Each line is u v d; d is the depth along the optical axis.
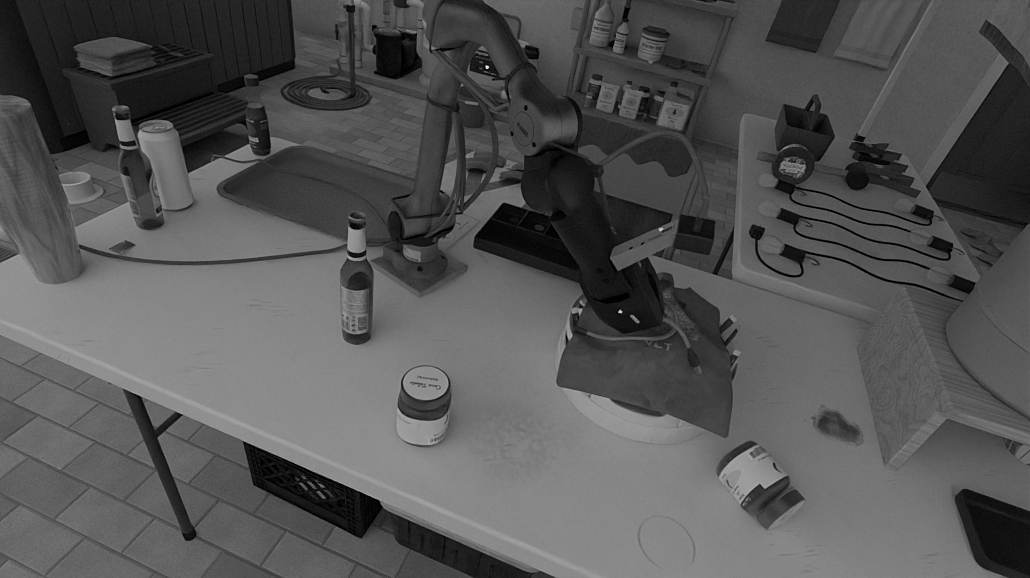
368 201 1.241
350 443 0.750
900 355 0.918
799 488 0.802
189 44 3.046
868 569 0.717
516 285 1.083
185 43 3.021
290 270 1.017
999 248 3.314
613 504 0.736
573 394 0.854
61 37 2.430
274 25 3.594
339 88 3.722
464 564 1.325
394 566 1.352
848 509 0.786
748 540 0.724
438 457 0.753
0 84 2.354
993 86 3.293
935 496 0.827
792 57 3.552
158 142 1.015
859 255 1.393
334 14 4.448
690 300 0.915
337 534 1.392
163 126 1.036
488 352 0.926
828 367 1.028
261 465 1.377
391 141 3.225
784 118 1.900
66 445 1.470
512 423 0.817
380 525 1.426
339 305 0.962
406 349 0.903
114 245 0.998
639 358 0.781
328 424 0.768
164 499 1.396
